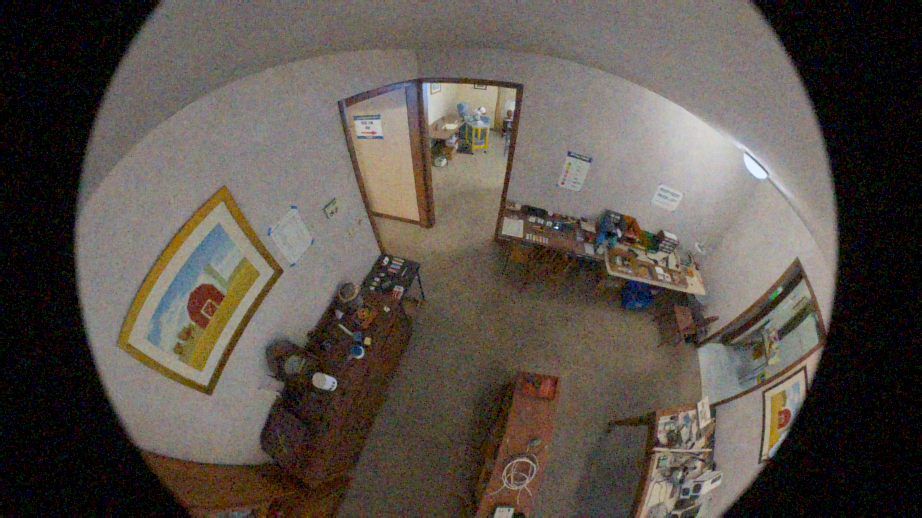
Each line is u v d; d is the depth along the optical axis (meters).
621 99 1.322
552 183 2.222
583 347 2.011
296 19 0.183
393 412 1.590
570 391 1.687
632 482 0.728
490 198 3.879
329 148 1.112
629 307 2.249
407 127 2.242
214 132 0.410
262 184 0.739
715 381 1.133
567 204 2.338
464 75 1.673
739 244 1.188
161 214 0.257
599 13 0.182
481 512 0.581
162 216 0.263
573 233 2.218
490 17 0.393
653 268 1.794
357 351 1.190
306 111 0.845
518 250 2.704
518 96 1.677
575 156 1.910
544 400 1.120
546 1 0.207
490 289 2.589
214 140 0.424
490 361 1.984
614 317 2.226
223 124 0.437
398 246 3.055
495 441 1.285
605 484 0.839
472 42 1.056
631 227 2.125
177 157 0.278
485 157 5.103
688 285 1.582
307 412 0.891
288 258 0.996
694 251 1.942
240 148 0.563
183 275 0.370
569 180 2.121
